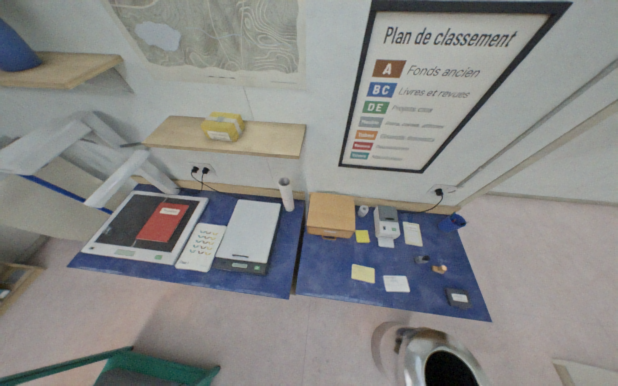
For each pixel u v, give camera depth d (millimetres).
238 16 454
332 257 983
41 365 1287
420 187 967
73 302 1513
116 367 1171
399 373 865
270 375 1247
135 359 1192
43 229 972
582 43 420
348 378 1235
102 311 1474
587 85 478
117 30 516
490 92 516
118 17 488
